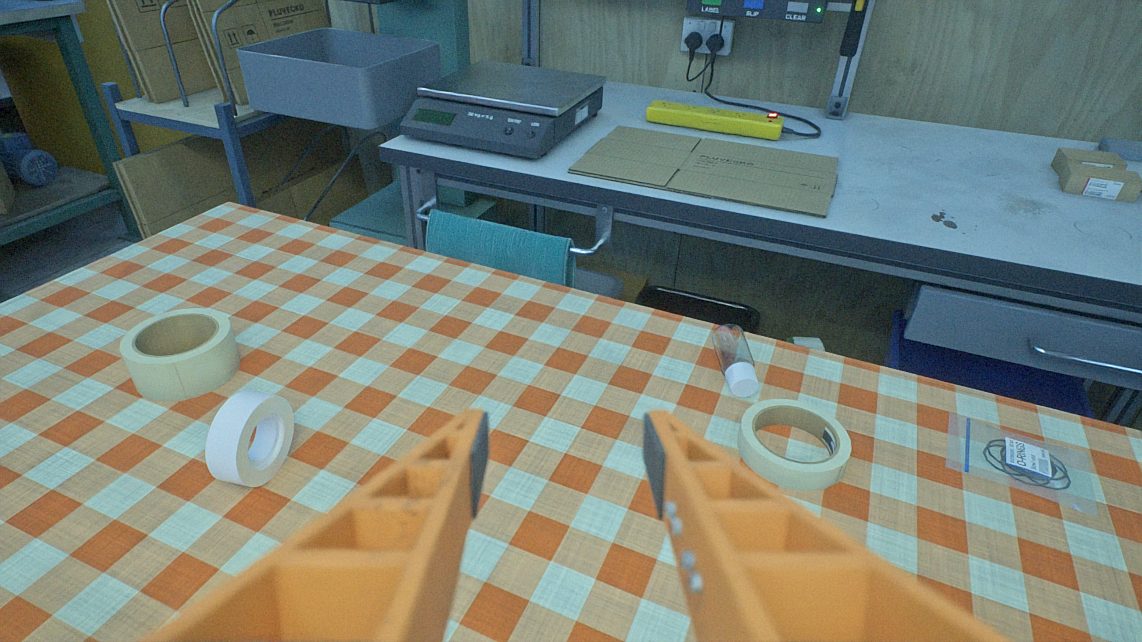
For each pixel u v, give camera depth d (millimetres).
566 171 1186
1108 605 529
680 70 1716
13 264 2636
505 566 541
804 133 1359
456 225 1230
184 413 681
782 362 780
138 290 872
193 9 1501
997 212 1084
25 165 2545
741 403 717
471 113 1265
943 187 1168
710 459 117
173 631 67
